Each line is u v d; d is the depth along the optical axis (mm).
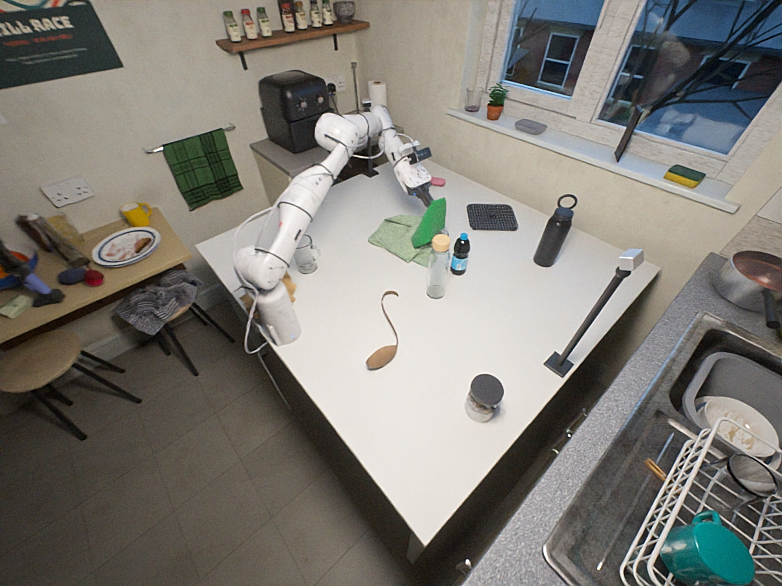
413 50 1635
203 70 1514
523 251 1285
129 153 1502
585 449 712
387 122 1118
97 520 1414
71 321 1704
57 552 1342
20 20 1115
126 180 1549
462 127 1644
